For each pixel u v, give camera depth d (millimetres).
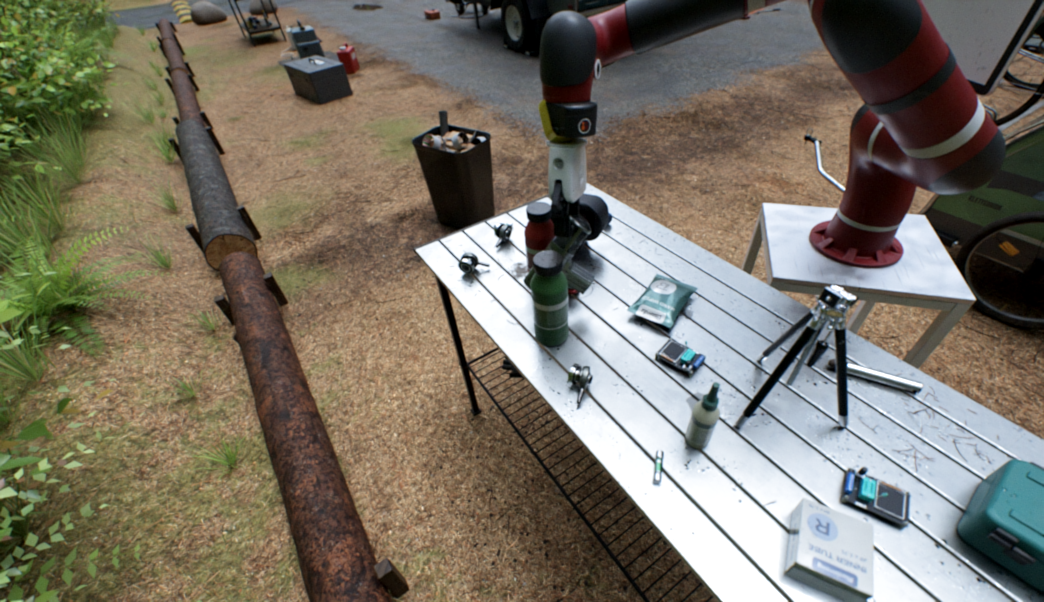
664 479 703
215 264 2386
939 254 1099
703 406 673
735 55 4822
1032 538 546
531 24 5137
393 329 2067
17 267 1902
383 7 8604
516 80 4692
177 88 4670
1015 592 566
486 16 7290
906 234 1167
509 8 5273
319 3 9521
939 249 1113
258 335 1821
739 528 643
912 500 655
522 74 4833
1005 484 595
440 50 5845
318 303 2240
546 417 1667
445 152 2266
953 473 680
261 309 1959
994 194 1770
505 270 1127
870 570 554
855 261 1086
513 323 978
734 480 696
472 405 1657
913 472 685
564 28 686
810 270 1088
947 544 610
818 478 688
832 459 709
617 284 1052
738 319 945
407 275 2354
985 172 749
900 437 727
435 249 1208
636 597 1227
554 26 692
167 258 2347
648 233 1196
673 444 745
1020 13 717
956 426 735
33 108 3535
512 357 908
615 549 1320
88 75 3818
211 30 8009
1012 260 1806
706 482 695
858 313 1459
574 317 981
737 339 903
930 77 621
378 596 1140
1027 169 2066
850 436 734
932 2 845
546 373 872
